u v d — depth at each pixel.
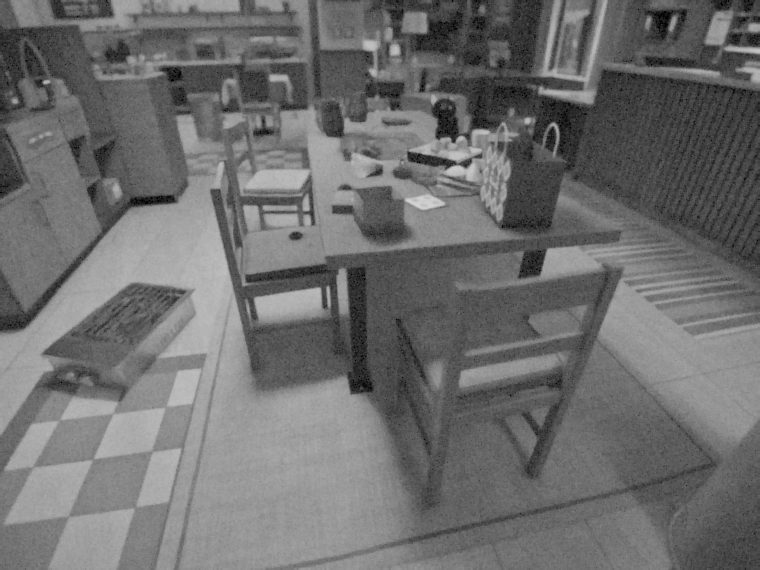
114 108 2.872
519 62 8.467
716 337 1.884
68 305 2.074
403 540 1.110
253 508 1.181
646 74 2.903
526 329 1.178
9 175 1.901
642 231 2.937
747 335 1.900
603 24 5.934
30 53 2.559
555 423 1.115
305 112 7.400
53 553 1.053
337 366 1.707
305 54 7.591
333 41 3.610
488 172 1.242
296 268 1.489
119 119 2.919
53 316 1.989
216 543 1.092
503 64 5.543
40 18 6.404
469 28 7.896
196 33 7.025
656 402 1.538
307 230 1.760
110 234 2.830
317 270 1.522
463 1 7.593
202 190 3.639
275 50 7.438
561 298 0.845
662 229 2.988
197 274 2.359
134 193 3.232
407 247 1.040
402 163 1.531
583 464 1.312
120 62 6.918
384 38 7.479
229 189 1.605
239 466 1.300
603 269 0.843
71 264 2.364
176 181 3.338
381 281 2.298
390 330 1.919
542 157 1.190
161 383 1.614
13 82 2.623
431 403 1.003
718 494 0.930
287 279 1.488
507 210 1.117
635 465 1.305
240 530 1.125
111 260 2.499
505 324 1.193
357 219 1.141
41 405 1.498
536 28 7.920
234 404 1.523
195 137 5.577
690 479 1.256
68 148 2.317
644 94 2.991
